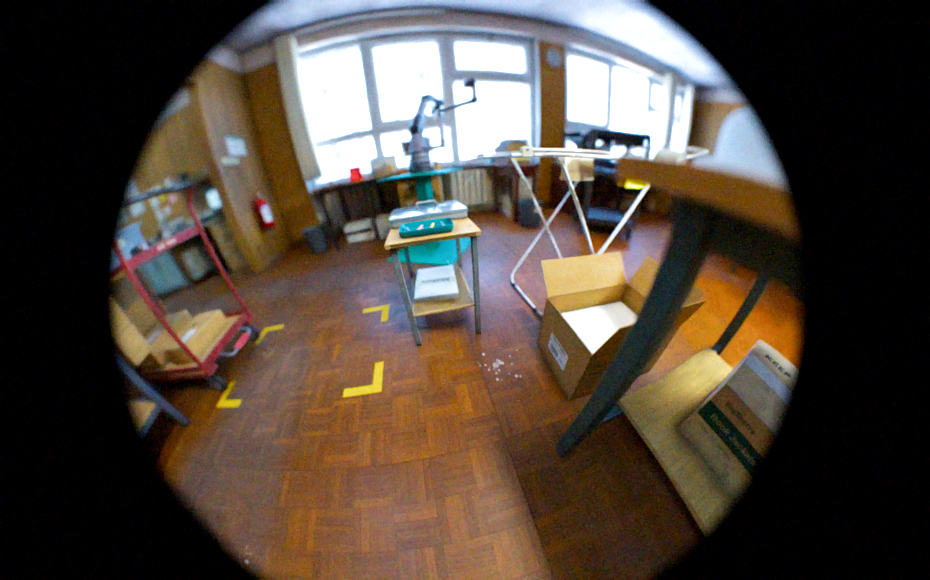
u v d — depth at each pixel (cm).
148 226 179.6
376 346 101.0
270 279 186.3
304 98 180.2
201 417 62.2
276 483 47.5
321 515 42.0
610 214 209.1
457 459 57.5
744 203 8.1
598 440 55.9
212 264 212.3
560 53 201.7
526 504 44.8
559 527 38.3
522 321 107.7
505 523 41.4
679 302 20.1
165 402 49.1
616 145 168.1
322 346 102.8
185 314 83.4
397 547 37.1
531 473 51.7
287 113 179.6
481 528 41.0
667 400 42.8
